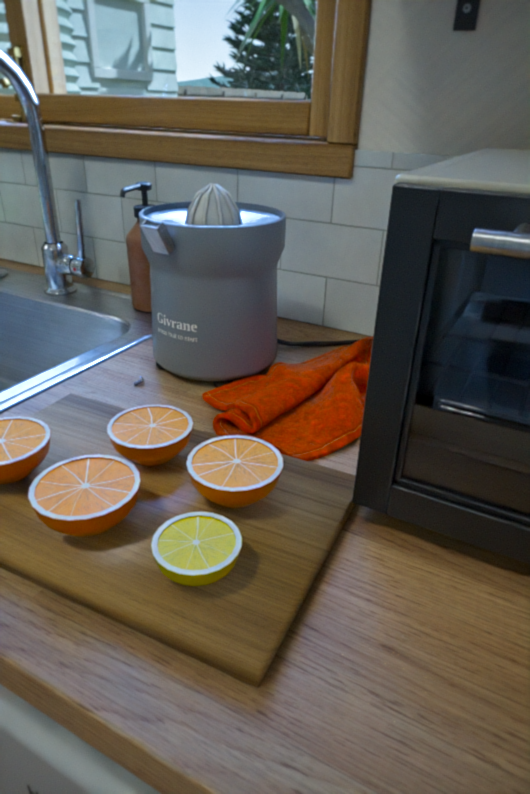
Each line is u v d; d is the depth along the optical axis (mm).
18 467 421
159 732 293
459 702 312
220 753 284
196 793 276
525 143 621
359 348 690
